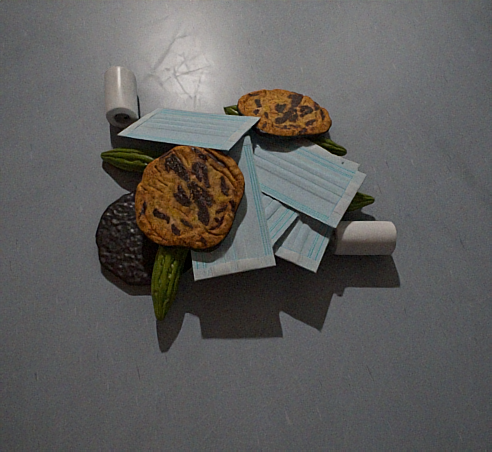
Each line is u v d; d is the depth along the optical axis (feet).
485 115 2.055
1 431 1.406
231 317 1.587
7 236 1.678
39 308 1.568
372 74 2.136
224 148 1.550
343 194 1.626
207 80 2.067
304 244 1.560
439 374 1.545
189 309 1.591
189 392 1.472
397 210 1.819
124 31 2.164
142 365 1.501
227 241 1.508
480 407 1.509
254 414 1.455
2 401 1.440
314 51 2.182
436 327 1.615
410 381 1.529
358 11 2.312
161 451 1.398
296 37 2.216
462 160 1.943
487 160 1.948
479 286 1.693
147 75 2.058
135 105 1.857
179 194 1.544
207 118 1.815
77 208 1.743
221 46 2.163
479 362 1.572
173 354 1.521
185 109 1.987
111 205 1.710
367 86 2.102
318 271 1.682
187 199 1.535
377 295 1.654
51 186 1.779
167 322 1.567
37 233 1.689
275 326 1.581
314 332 1.580
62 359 1.499
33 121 1.908
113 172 1.824
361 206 1.735
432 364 1.558
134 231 1.666
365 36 2.240
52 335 1.531
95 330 1.544
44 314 1.560
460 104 2.078
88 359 1.502
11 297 1.581
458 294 1.675
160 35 2.169
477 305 1.661
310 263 1.520
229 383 1.491
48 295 1.589
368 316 1.617
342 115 2.021
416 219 1.805
